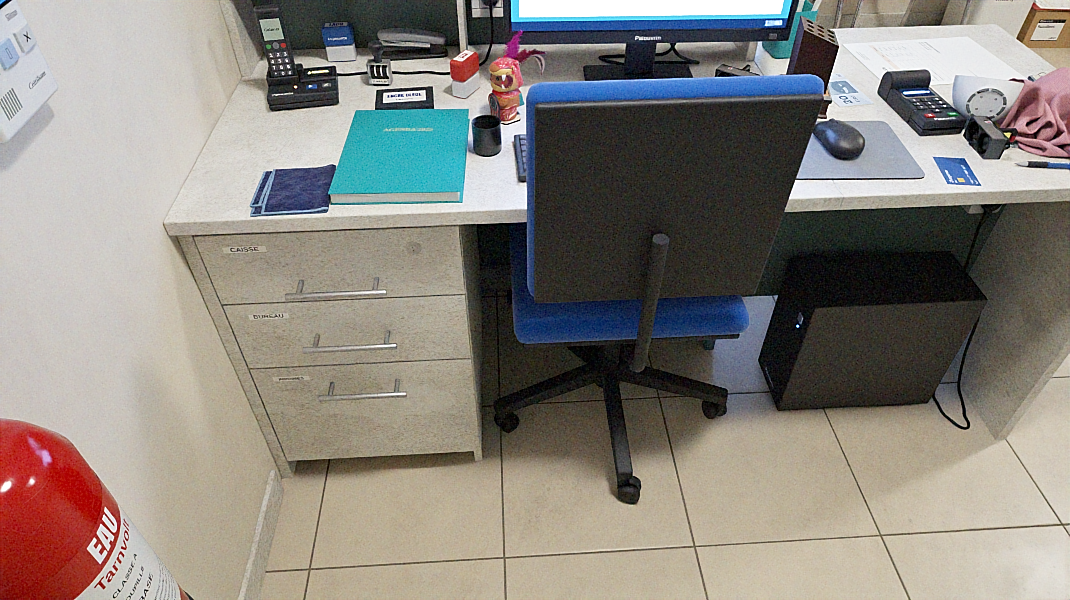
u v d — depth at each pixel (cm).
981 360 171.9
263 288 122.4
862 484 159.6
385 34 147.9
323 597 141.0
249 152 124.5
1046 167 119.9
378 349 128.1
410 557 147.1
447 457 165.2
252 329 128.9
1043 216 150.2
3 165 75.2
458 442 155.9
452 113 130.0
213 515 123.8
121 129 99.1
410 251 118.5
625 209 104.6
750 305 202.7
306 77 138.3
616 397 162.3
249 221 110.4
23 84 75.4
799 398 170.7
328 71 140.1
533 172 100.5
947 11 333.1
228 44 140.2
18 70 74.7
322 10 150.9
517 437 169.2
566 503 156.2
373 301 126.0
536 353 189.2
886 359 162.7
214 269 119.0
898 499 156.8
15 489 53.8
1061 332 146.7
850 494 157.7
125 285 98.4
